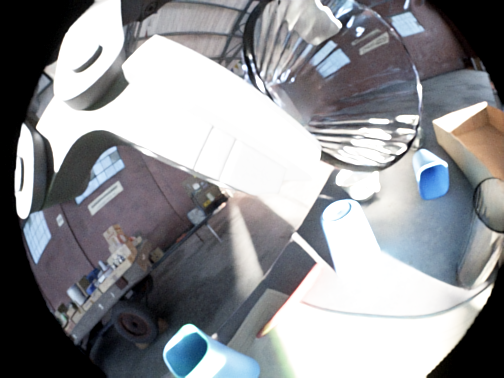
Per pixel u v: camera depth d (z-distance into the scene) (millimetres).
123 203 3513
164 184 4495
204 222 2399
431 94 2226
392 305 95
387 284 123
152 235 3946
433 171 183
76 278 1437
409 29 2711
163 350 645
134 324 729
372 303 116
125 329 618
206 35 3835
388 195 252
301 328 138
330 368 66
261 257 1555
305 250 280
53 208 1335
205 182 5502
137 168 4016
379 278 138
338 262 173
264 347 129
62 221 1601
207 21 3195
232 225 2954
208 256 2257
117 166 3630
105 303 530
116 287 690
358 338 86
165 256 1855
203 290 1466
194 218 4663
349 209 157
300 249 291
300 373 74
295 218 1888
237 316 204
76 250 1814
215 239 2776
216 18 3274
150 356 525
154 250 3695
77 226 2117
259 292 239
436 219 128
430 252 105
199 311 1141
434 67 3193
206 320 993
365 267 151
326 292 173
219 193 5774
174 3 1652
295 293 183
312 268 208
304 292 182
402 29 3109
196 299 1350
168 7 1670
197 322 994
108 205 3132
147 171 4245
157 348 663
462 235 70
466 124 123
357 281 158
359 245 147
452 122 161
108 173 3368
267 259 1470
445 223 109
